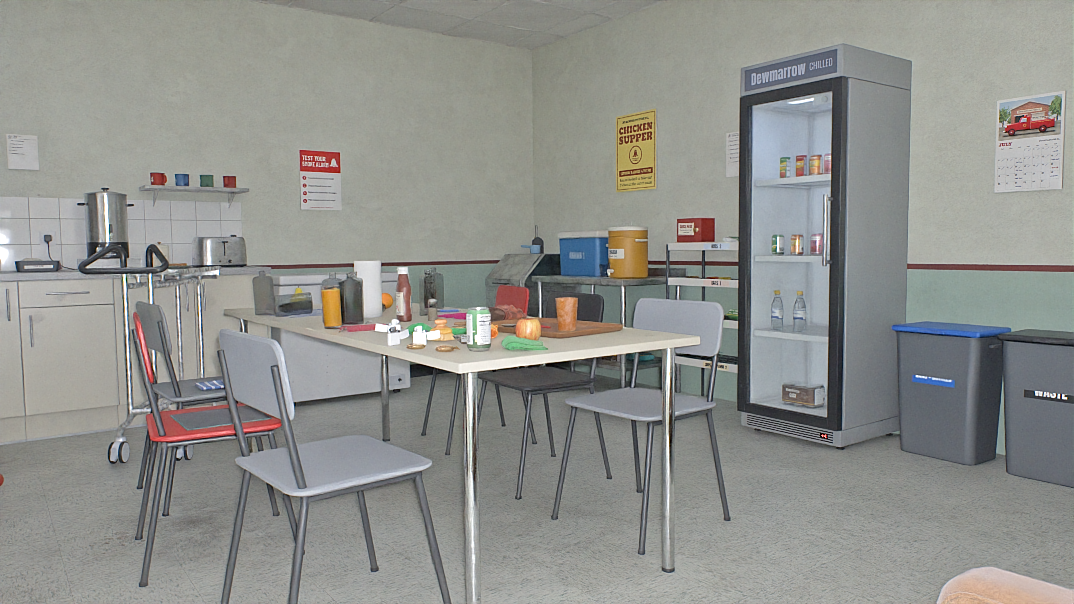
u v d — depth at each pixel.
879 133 3.787
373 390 5.227
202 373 4.326
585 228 6.113
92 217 4.399
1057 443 3.192
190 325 4.527
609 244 5.150
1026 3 3.500
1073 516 2.840
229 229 5.179
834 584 2.295
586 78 6.013
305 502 1.829
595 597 2.226
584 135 6.066
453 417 3.782
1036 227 3.513
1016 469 3.327
